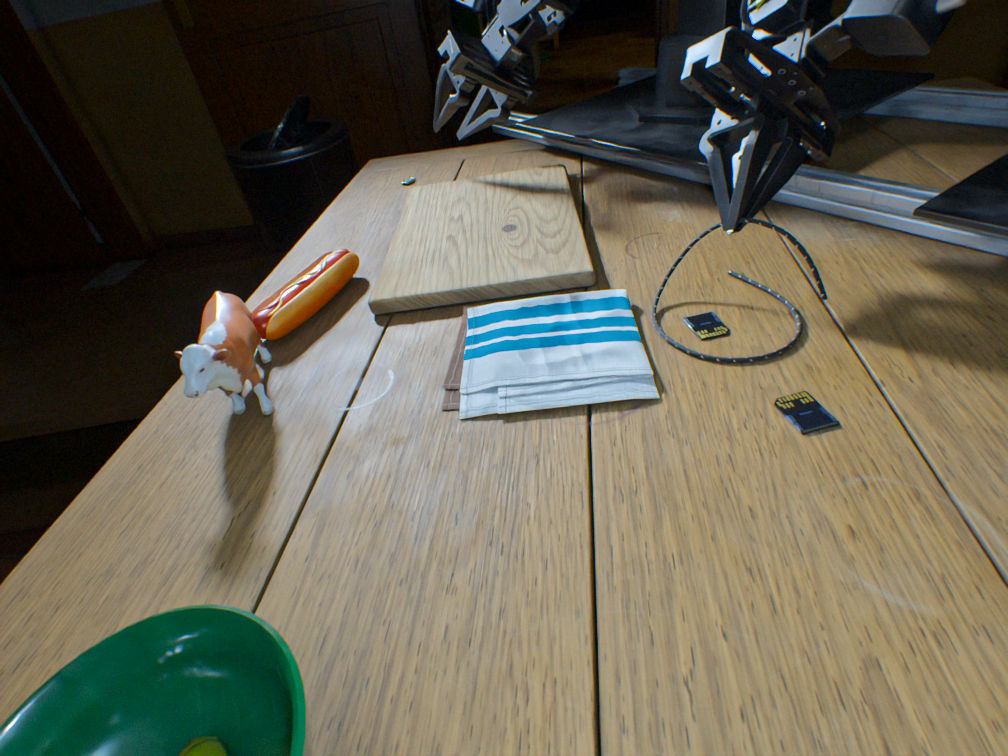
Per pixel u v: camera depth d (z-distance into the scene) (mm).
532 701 242
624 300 461
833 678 230
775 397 360
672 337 428
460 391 413
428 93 2363
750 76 405
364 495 354
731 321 432
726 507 302
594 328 439
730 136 436
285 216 1727
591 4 8584
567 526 310
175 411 462
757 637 247
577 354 416
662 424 358
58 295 1573
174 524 361
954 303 404
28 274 3101
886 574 259
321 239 710
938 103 667
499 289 508
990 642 230
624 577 280
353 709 252
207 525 355
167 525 361
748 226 548
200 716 247
